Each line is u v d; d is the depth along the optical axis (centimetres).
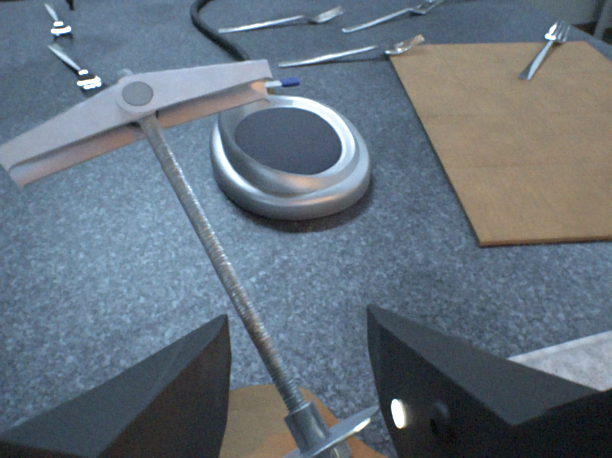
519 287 37.2
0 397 30.1
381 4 87.7
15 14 82.4
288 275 37.9
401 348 8.1
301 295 36.4
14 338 33.4
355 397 30.3
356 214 43.5
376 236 41.4
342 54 68.3
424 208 44.2
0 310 35.2
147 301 35.9
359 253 39.8
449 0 89.7
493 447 5.5
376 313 9.9
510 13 84.5
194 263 38.8
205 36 75.4
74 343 33.1
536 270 38.5
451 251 40.1
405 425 8.3
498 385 6.1
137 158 50.0
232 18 81.6
